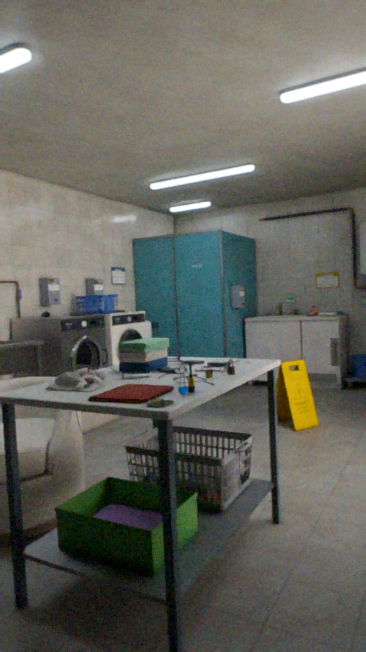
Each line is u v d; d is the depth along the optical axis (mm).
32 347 4270
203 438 3940
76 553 1808
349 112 3376
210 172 4740
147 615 1761
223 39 2339
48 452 2429
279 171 4909
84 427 4274
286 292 6405
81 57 2446
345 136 3896
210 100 3057
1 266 4335
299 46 2440
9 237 4421
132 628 1694
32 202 4679
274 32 2298
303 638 1606
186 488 2248
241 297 5778
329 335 5579
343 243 5991
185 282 5854
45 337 4180
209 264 5673
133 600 1853
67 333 4166
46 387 1906
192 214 7026
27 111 3093
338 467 3148
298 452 3482
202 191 5664
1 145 3719
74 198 5222
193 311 5828
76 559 1771
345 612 1725
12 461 1807
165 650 1581
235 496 2219
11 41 2268
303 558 2089
